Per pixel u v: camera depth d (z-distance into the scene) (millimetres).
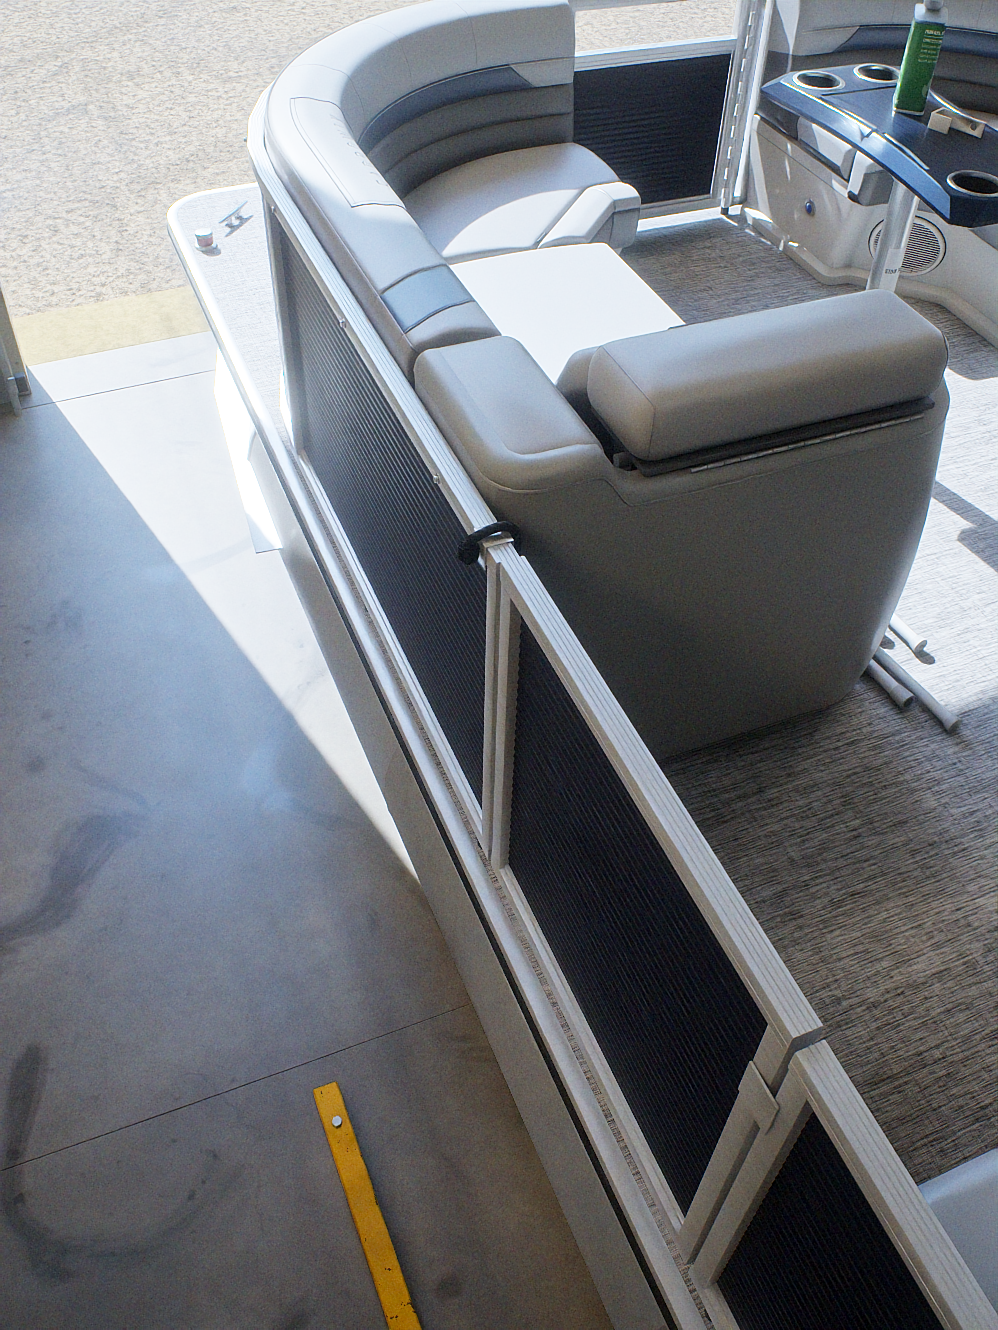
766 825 1965
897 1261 944
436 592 1781
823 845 1939
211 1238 2558
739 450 1583
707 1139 1302
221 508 4297
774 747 2082
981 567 2434
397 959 3051
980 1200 1041
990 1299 983
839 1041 1699
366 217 1907
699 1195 1328
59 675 3706
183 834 3302
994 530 2520
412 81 2599
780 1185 1135
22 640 3808
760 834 1951
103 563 4075
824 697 2086
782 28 3057
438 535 1686
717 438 1544
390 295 1749
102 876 3198
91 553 4109
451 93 2711
